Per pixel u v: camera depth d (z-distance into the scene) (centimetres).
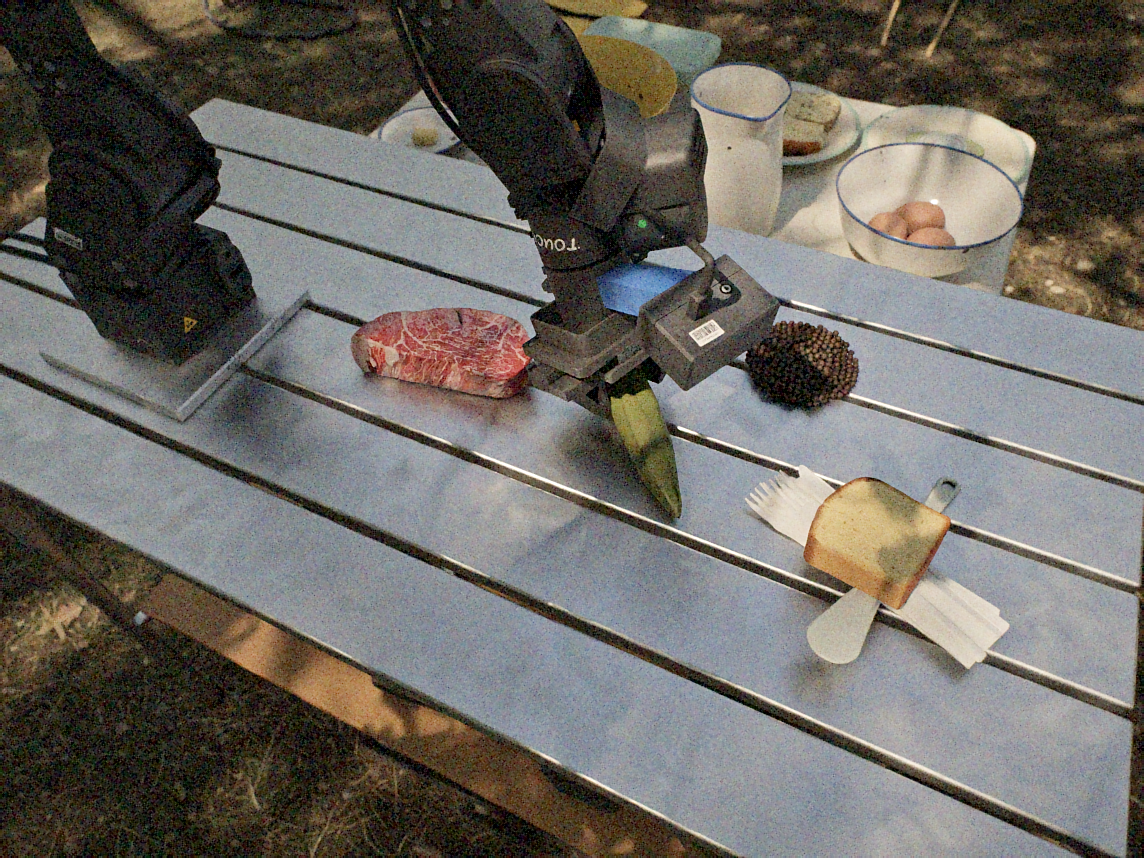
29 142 240.1
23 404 63.1
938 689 45.6
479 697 46.4
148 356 64.1
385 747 120.7
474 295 69.1
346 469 57.6
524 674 47.2
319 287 70.7
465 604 50.3
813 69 248.0
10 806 118.5
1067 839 41.0
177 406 60.5
